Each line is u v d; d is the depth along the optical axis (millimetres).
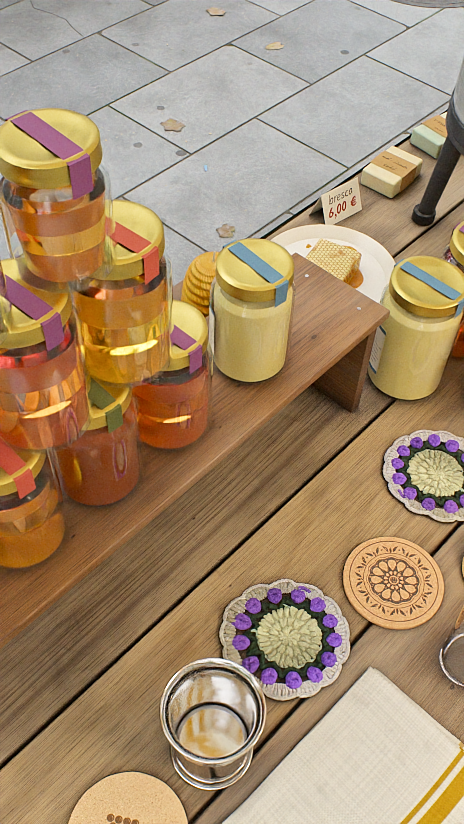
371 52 3086
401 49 3107
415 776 715
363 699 755
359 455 932
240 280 709
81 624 799
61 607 809
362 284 1095
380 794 705
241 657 784
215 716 730
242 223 2449
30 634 791
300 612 809
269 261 725
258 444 937
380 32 3183
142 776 710
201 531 866
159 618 809
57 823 689
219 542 859
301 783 709
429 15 3283
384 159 1232
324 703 759
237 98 2862
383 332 920
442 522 881
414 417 968
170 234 2408
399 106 2863
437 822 691
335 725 741
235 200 2514
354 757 724
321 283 886
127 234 554
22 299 513
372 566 842
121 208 572
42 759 721
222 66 2991
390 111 2842
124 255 542
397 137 2747
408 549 855
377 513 886
